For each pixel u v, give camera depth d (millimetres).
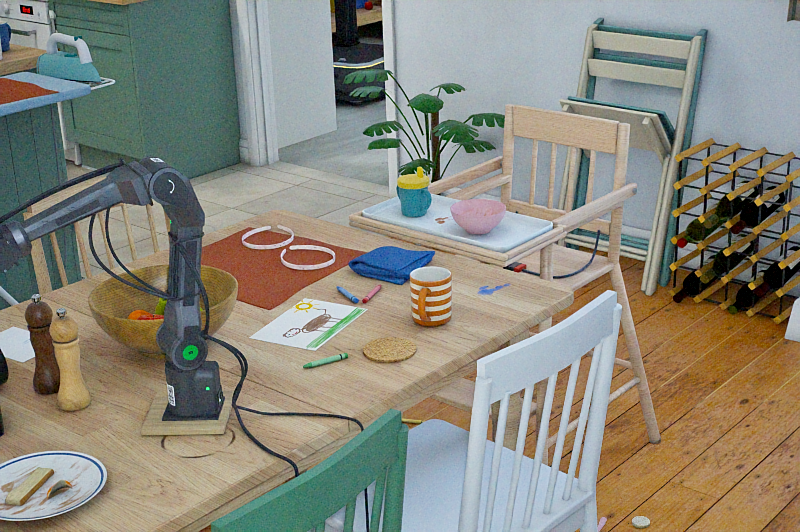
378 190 5627
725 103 4301
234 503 2034
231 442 2004
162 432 2030
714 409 3601
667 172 4305
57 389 2191
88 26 5644
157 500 1850
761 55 4159
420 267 2641
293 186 5733
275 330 2407
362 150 6241
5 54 4240
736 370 3829
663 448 3405
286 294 2575
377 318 2446
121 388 2200
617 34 4407
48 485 1888
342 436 2062
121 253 4983
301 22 6252
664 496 3180
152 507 1832
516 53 4826
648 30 4373
